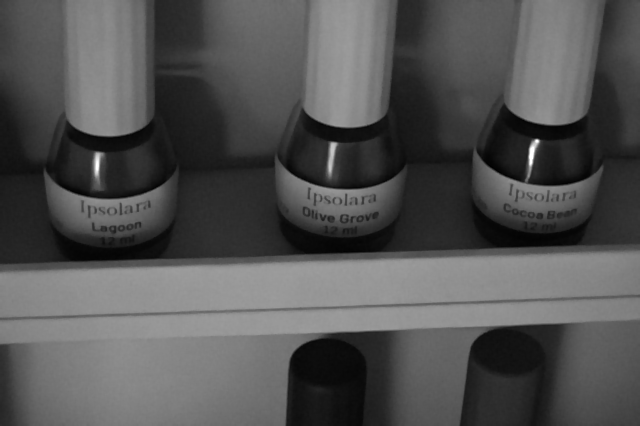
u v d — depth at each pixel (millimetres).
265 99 468
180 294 426
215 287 426
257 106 469
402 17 458
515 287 436
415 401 537
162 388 523
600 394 544
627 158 492
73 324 428
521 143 439
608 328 529
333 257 427
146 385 521
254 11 452
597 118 483
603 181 482
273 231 457
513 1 459
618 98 480
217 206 465
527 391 490
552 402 544
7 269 418
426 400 537
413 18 459
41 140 468
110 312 427
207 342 514
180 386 523
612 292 441
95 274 420
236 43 457
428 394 536
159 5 448
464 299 437
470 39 464
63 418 525
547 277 436
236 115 470
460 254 430
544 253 432
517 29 427
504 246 457
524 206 443
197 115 469
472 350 494
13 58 452
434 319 440
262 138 475
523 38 426
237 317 432
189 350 515
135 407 526
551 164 440
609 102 481
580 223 451
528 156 440
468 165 485
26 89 458
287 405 494
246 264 424
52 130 466
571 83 429
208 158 477
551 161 439
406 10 457
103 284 422
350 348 492
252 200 468
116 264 421
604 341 531
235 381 524
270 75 464
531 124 443
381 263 427
